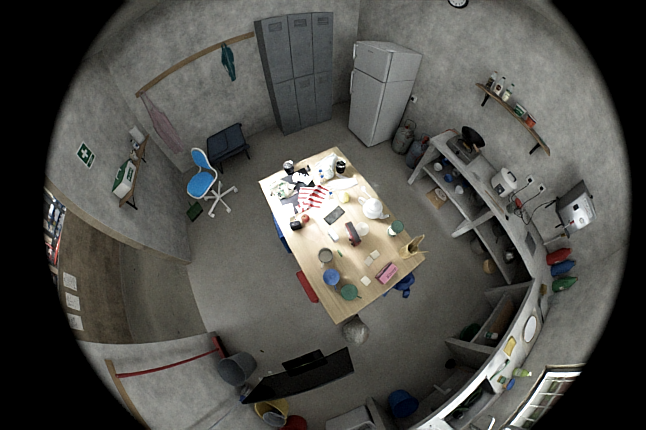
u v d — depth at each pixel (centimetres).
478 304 148.7
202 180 157.0
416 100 195.9
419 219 201.5
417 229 195.3
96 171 42.9
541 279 83.1
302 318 147.1
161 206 141.1
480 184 130.4
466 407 42.9
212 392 60.8
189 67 117.9
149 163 132.8
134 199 94.6
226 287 154.5
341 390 109.7
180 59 101.1
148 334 98.7
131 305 109.7
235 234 184.0
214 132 215.9
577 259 53.1
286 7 120.0
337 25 172.6
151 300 126.0
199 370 69.9
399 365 122.9
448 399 56.0
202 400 45.1
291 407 94.5
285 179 132.6
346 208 123.0
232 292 152.8
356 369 122.5
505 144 119.3
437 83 154.2
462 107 144.9
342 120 285.0
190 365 65.8
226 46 126.4
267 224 192.0
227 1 76.0
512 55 60.7
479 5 47.6
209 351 93.1
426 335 137.6
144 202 110.4
